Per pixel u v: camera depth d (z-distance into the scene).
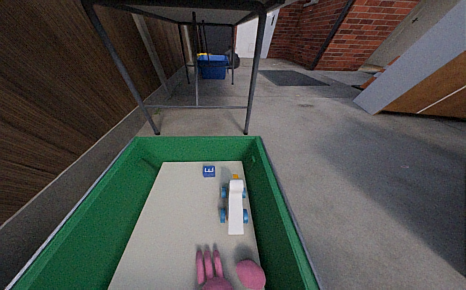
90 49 0.534
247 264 0.251
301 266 0.183
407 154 0.740
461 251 0.402
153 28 1.045
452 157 0.733
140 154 0.383
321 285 0.165
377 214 0.480
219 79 1.845
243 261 0.258
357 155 0.721
